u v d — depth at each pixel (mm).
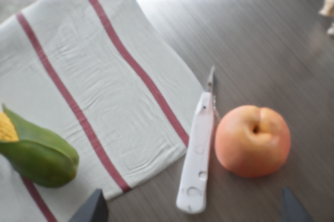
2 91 630
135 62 603
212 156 548
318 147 527
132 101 588
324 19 570
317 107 540
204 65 584
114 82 601
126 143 573
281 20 581
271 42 575
